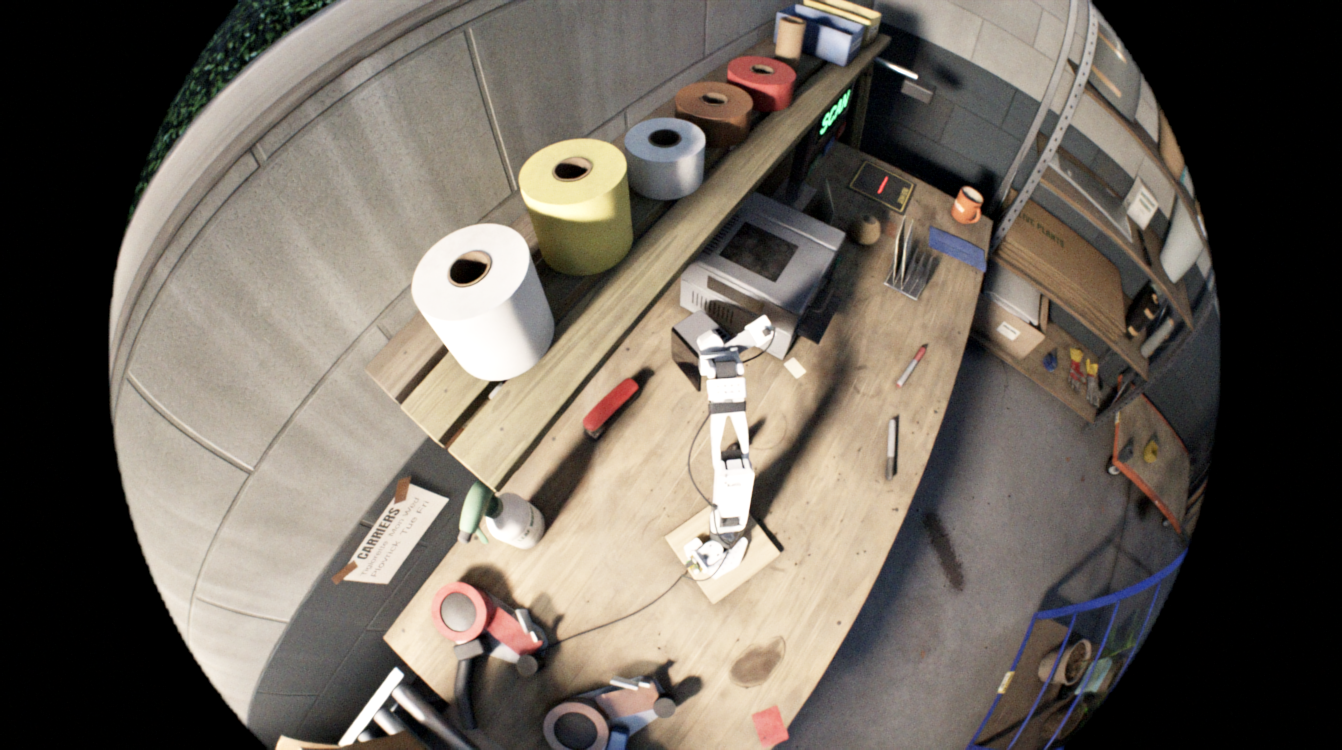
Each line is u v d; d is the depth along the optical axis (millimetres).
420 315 487
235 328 290
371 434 513
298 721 498
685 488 887
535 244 535
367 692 737
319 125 279
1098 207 1113
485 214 514
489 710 665
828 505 862
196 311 242
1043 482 1631
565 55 472
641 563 816
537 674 708
